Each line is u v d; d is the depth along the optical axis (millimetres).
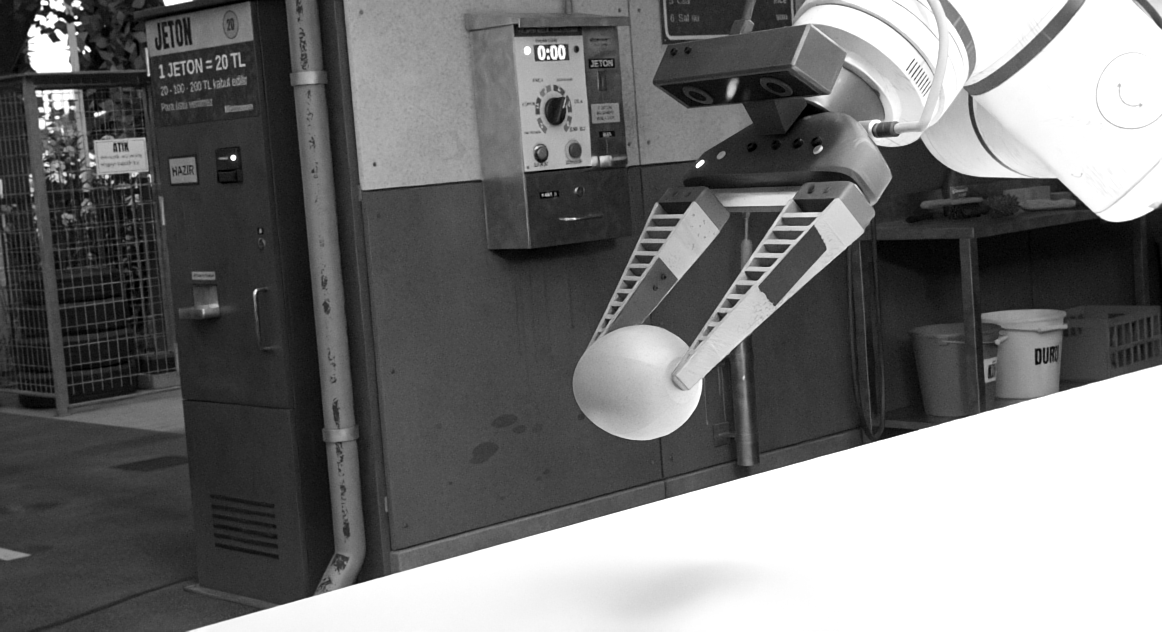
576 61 4822
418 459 4691
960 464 1502
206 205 5007
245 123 4821
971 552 1201
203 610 5024
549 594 1173
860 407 5053
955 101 1162
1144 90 1020
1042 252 6705
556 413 5025
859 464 1534
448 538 4757
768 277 902
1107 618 1027
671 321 5341
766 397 5641
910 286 6149
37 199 9292
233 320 4976
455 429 4775
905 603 1088
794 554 1231
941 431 1664
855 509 1359
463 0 4778
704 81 973
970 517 1304
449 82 4748
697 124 5408
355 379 4647
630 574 1210
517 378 4924
